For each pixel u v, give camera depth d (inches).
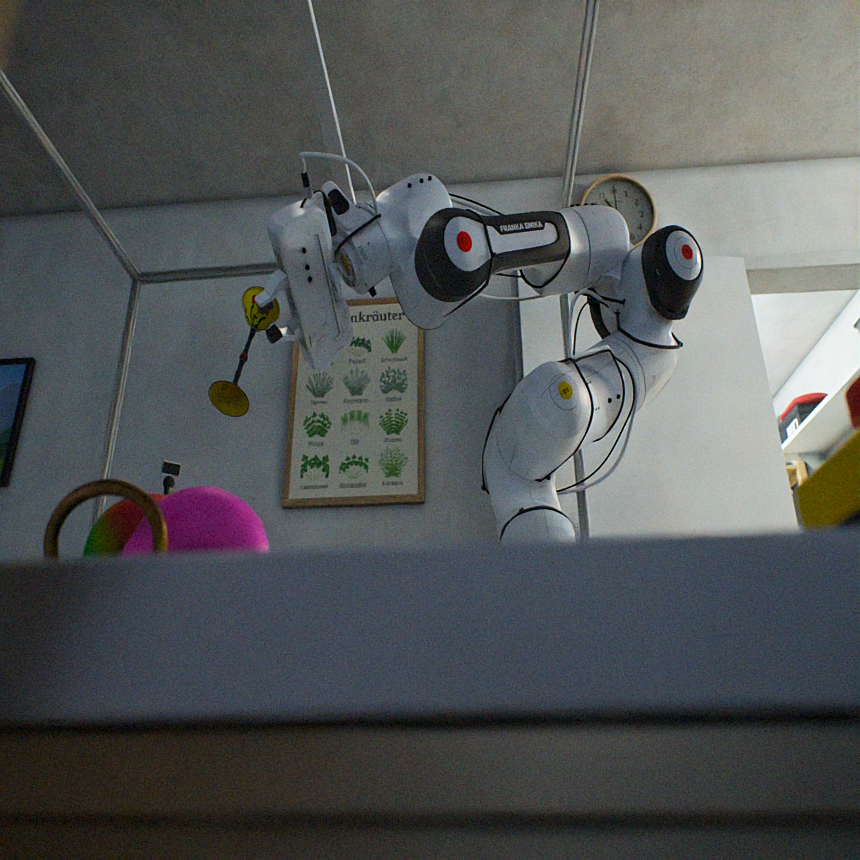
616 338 38.81
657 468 77.17
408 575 5.95
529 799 5.61
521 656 5.62
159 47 81.32
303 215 31.43
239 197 102.45
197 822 6.19
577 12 78.03
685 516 75.40
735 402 80.97
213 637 5.94
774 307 127.38
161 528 14.73
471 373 89.36
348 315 35.71
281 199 102.13
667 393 80.68
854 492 9.39
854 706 5.28
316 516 84.20
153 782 5.96
